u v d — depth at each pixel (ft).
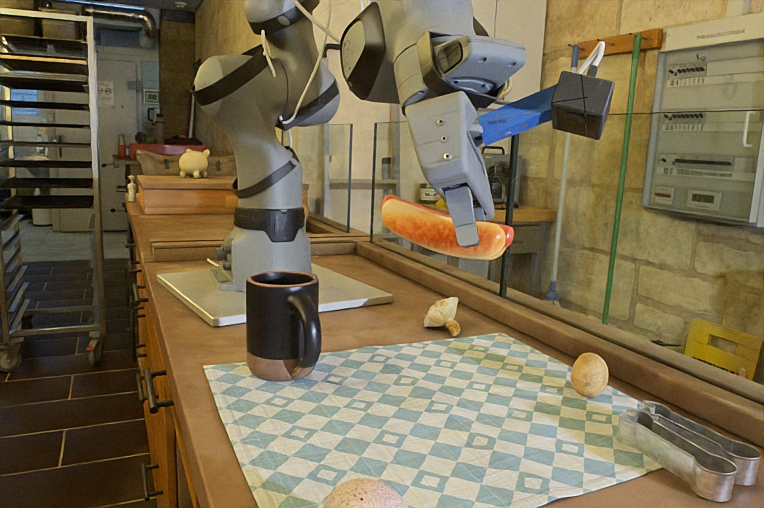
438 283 3.616
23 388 8.833
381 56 1.948
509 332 2.905
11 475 6.558
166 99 18.335
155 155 8.380
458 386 2.202
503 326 3.000
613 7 7.993
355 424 1.863
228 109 3.007
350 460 1.653
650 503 1.505
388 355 2.481
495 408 2.026
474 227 1.660
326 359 2.419
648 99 7.559
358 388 2.147
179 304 3.142
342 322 2.953
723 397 1.955
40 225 24.101
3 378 9.150
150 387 3.069
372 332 2.816
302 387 2.133
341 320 2.986
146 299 4.339
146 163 8.321
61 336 11.199
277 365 2.121
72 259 18.103
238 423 1.827
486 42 1.608
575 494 1.524
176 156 8.549
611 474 1.630
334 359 2.424
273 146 3.146
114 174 23.196
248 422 1.836
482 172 1.933
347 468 1.611
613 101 8.082
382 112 9.190
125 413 8.214
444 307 2.824
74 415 8.072
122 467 6.860
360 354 2.493
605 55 8.113
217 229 5.798
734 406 1.894
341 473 1.584
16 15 8.509
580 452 1.746
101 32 23.558
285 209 3.257
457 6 1.806
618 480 1.600
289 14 3.008
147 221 6.144
